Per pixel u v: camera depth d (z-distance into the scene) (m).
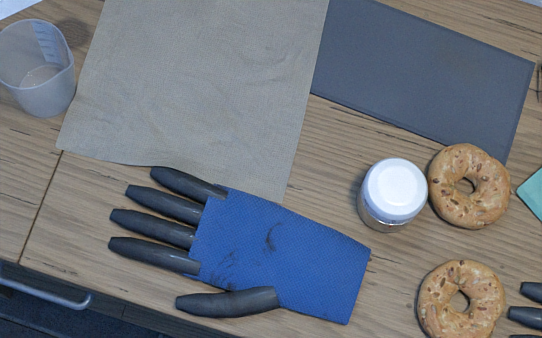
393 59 0.875
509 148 0.846
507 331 0.784
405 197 0.762
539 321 0.772
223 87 0.858
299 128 0.846
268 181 0.825
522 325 0.787
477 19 0.902
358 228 0.814
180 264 0.774
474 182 0.823
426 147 0.846
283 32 0.883
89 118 0.839
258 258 0.779
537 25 0.903
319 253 0.784
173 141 0.835
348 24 0.887
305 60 0.868
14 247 0.791
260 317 0.779
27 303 1.644
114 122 0.840
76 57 0.864
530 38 0.897
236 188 0.821
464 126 0.852
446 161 0.811
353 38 0.881
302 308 0.770
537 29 0.902
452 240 0.814
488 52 0.884
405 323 0.783
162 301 0.780
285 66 0.867
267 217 0.794
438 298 0.770
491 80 0.872
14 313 1.636
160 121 0.842
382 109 0.854
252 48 0.875
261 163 0.831
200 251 0.779
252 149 0.836
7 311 1.636
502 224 0.822
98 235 0.799
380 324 0.782
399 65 0.873
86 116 0.838
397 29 0.888
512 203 0.830
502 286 0.778
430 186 0.809
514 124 0.856
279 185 0.824
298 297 0.770
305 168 0.833
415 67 0.873
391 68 0.871
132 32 0.876
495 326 0.773
